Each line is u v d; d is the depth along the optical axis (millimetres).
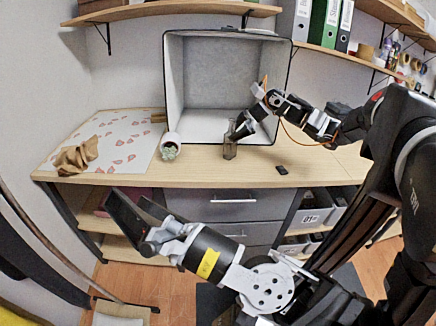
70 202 829
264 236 866
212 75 1000
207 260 171
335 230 359
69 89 770
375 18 789
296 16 629
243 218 763
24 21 336
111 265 1051
